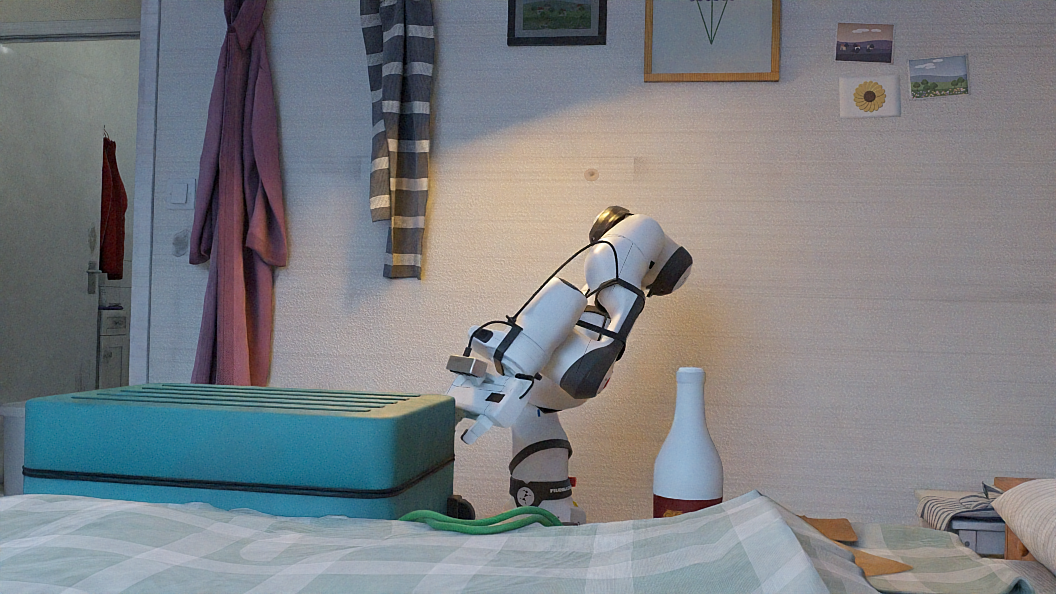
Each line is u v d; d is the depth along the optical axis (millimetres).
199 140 2851
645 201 2641
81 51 5406
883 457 2533
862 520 2539
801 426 2567
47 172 4901
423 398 1530
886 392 2534
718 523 945
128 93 5866
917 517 2517
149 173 2857
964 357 2505
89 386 5288
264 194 2702
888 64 2544
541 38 2673
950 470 2506
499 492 2693
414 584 854
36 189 4822
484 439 2702
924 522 2468
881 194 2544
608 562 921
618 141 2655
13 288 4676
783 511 1091
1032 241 2482
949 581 1309
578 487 2659
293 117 2805
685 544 908
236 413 1284
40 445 1328
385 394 1556
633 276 1850
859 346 2547
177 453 1295
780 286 2581
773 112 2591
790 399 2573
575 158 2674
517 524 1087
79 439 1319
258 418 1278
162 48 2875
